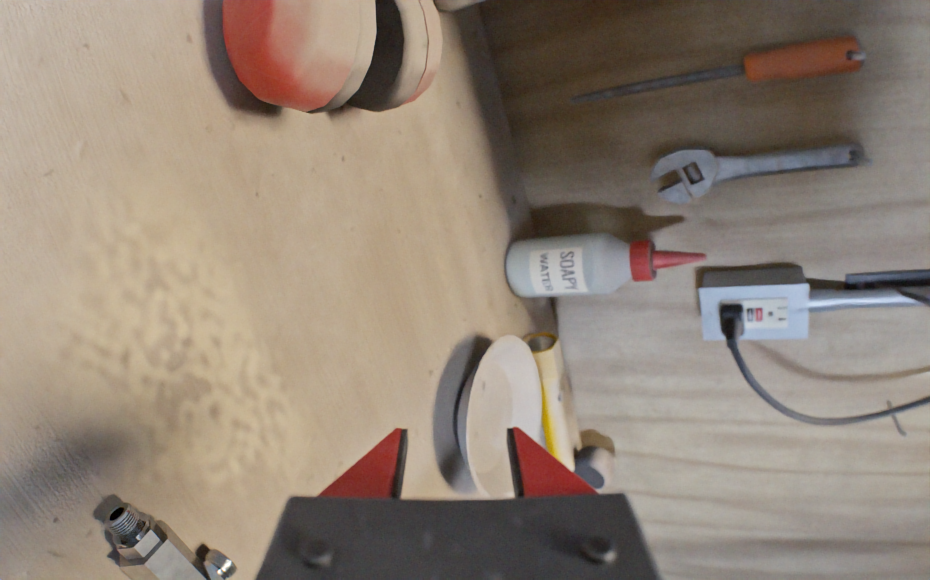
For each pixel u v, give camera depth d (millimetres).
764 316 476
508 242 542
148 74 216
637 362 624
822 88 403
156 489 211
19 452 161
